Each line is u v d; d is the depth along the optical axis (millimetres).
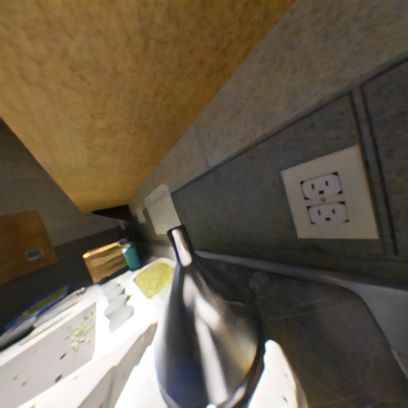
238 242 242
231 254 266
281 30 120
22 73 95
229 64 145
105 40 94
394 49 83
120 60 109
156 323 71
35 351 264
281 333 97
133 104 156
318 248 152
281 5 105
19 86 102
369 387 61
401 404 54
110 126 177
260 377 78
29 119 130
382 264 118
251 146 174
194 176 278
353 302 100
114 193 502
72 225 1499
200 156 248
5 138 1232
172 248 118
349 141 111
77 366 203
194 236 351
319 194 133
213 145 218
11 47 81
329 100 112
